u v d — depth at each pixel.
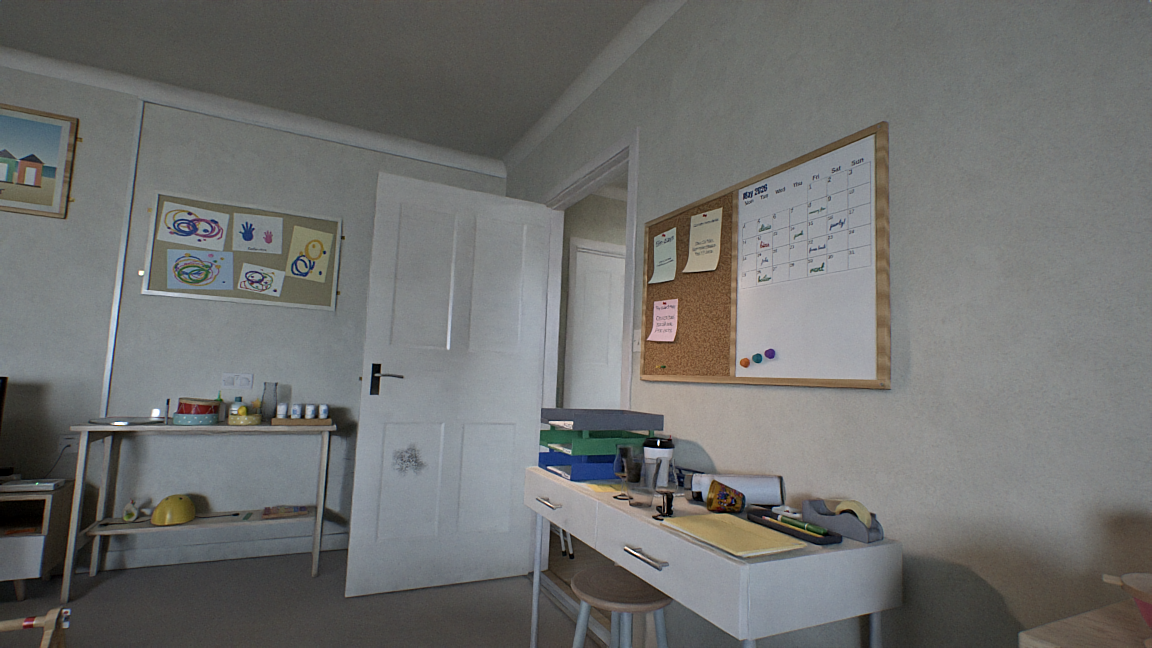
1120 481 0.816
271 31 2.330
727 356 1.584
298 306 3.055
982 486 0.980
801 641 1.297
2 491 2.262
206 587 2.476
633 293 2.094
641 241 2.081
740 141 1.626
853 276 1.233
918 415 1.092
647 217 2.056
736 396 1.557
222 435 2.876
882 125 1.192
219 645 1.972
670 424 1.826
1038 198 0.938
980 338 1.002
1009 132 0.986
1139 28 0.837
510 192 3.583
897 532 1.112
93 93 2.724
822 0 1.392
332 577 2.662
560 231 3.056
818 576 0.977
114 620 2.124
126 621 2.121
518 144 3.341
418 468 2.593
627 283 2.123
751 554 0.939
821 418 1.296
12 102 2.586
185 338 2.831
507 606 2.418
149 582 2.503
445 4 2.110
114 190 2.738
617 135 2.320
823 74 1.370
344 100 2.900
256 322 2.978
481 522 2.712
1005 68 1.000
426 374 2.632
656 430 1.896
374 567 2.475
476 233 2.794
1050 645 0.530
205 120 2.931
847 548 1.026
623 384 2.091
